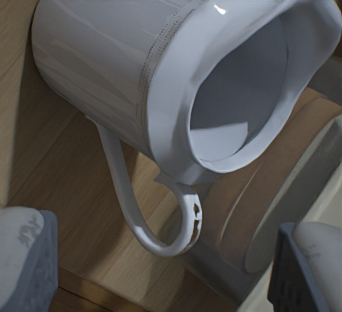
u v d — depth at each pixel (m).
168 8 0.194
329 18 0.197
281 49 0.232
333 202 0.309
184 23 0.185
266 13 0.186
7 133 0.257
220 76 0.259
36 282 0.087
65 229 0.305
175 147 0.202
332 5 0.194
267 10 0.188
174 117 0.194
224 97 0.255
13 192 0.273
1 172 0.264
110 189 0.314
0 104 0.249
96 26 0.210
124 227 0.333
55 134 0.275
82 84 0.220
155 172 0.331
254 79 0.246
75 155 0.288
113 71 0.203
